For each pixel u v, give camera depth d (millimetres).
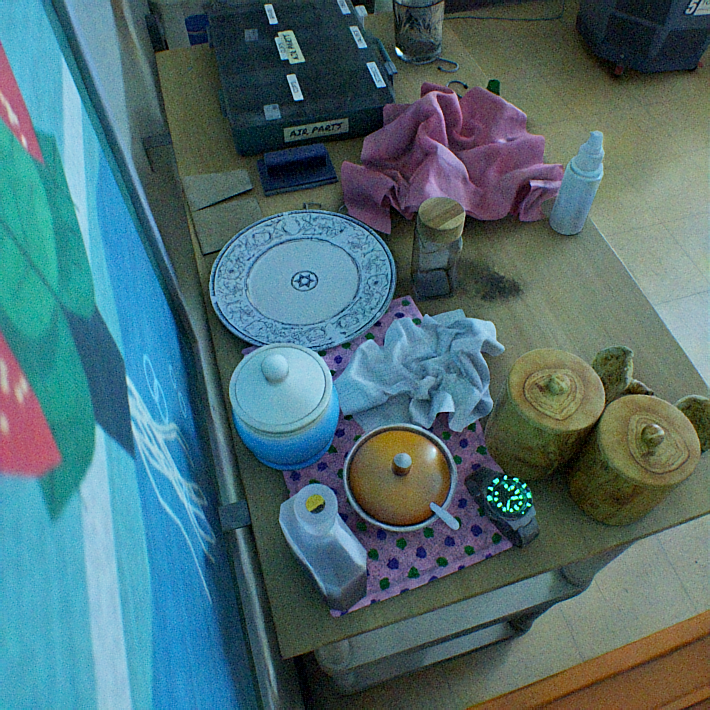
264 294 702
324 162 812
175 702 291
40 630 176
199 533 487
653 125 2365
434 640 899
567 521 560
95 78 483
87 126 451
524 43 2693
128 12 1302
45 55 367
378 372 622
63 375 259
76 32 448
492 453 584
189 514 466
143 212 603
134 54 1199
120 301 417
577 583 927
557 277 720
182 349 687
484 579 533
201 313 1267
